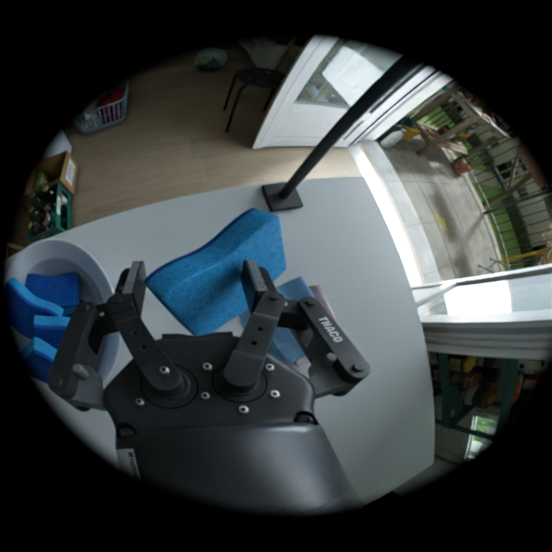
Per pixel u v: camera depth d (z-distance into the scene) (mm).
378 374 444
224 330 371
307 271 428
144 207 356
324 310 129
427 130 1627
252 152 1292
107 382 291
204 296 152
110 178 1010
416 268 1532
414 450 453
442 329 569
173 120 1164
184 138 1174
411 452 449
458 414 925
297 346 387
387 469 419
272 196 417
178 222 372
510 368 546
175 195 1121
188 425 63
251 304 144
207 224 387
